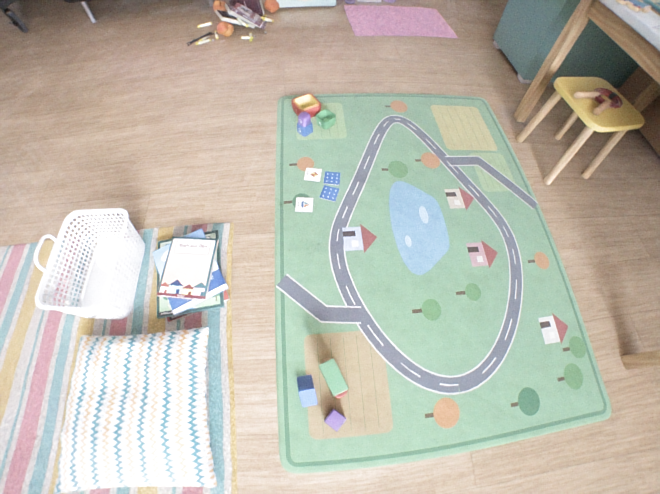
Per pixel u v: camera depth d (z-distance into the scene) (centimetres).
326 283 91.3
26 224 99.3
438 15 173.4
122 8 180.1
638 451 69.1
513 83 142.2
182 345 74.3
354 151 114.8
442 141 118.8
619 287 91.7
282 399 76.5
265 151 114.8
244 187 107.0
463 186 108.7
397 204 104.3
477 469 68.6
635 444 69.9
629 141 127.0
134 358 72.0
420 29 162.5
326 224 100.3
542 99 137.5
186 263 88.5
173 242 91.6
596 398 75.3
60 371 76.4
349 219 101.3
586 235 101.1
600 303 89.1
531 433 71.9
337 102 127.8
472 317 87.0
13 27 171.6
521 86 141.5
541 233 100.5
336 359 81.5
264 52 147.2
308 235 98.3
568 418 73.1
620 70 132.8
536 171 114.3
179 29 162.0
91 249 91.8
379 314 87.3
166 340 74.5
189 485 61.1
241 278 91.9
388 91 133.1
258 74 137.9
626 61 128.3
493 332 84.9
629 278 93.3
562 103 137.3
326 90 132.3
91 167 111.8
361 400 76.7
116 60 148.2
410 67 143.1
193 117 124.0
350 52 147.9
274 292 90.2
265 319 86.5
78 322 83.2
